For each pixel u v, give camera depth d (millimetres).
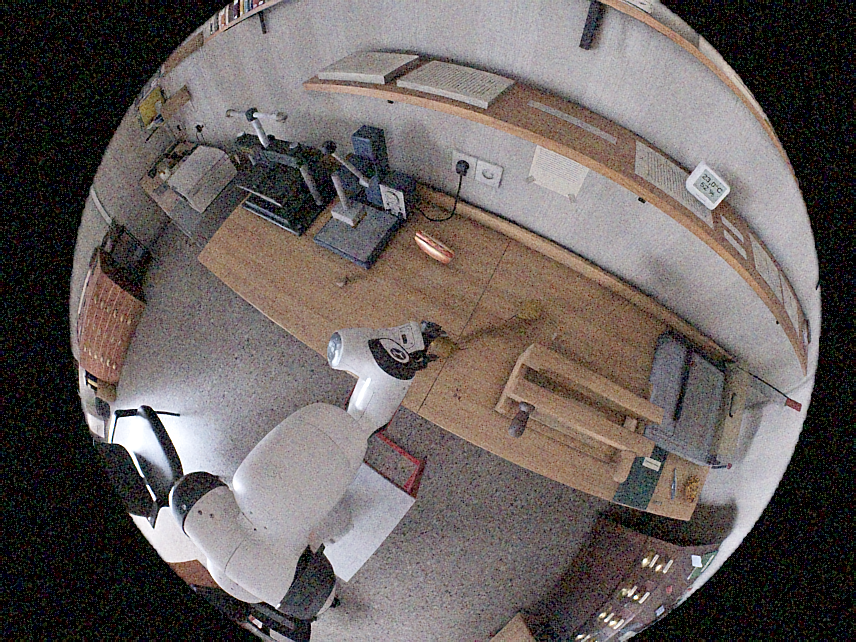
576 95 467
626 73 354
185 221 1221
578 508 1373
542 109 452
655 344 849
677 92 311
